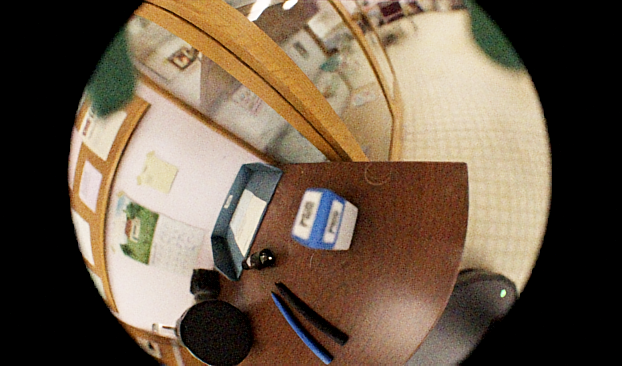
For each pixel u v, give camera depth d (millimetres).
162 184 292
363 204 153
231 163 461
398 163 144
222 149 434
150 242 245
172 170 315
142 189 243
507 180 269
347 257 134
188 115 336
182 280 306
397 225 116
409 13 1524
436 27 940
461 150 538
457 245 69
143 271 199
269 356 101
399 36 1551
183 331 68
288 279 168
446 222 84
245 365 97
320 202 105
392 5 876
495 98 349
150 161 260
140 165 237
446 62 743
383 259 109
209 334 94
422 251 89
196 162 374
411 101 935
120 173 181
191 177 364
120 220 169
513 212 198
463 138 542
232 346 98
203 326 100
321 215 100
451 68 691
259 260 183
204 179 396
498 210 282
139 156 232
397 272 94
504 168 295
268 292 178
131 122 188
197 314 111
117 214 163
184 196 348
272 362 91
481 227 333
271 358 97
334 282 127
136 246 202
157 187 280
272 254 207
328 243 103
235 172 474
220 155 431
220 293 278
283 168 335
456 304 176
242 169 461
